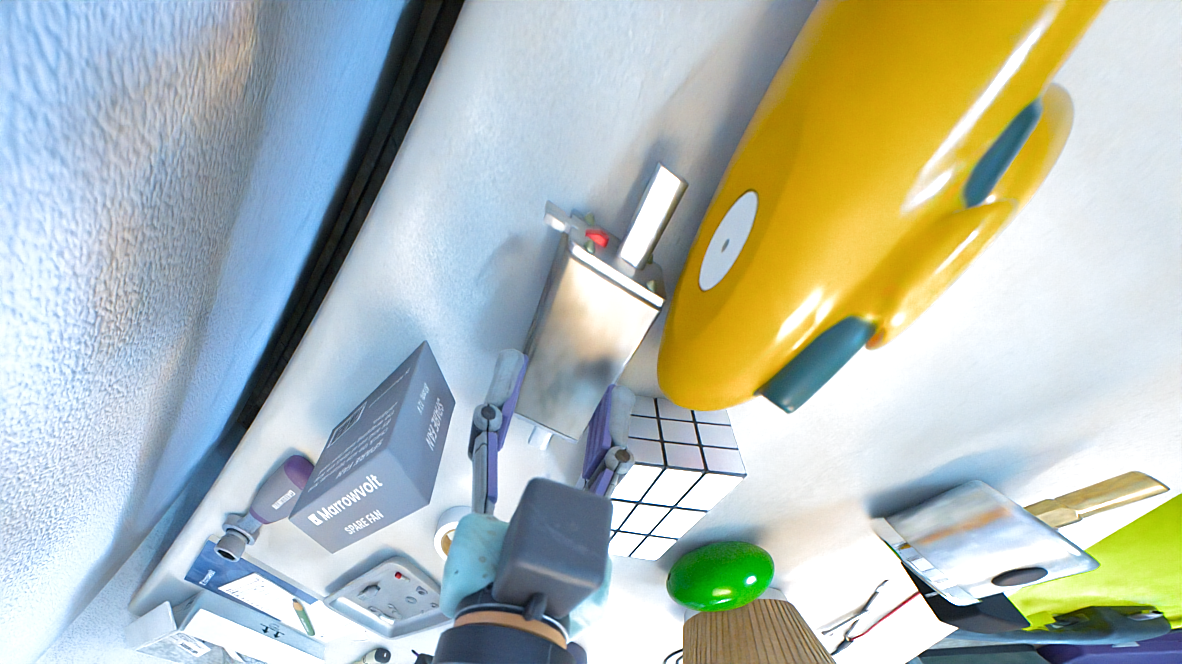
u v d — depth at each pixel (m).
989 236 0.083
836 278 0.090
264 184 0.187
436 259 0.135
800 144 0.085
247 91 0.133
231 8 0.109
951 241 0.083
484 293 0.141
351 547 0.310
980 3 0.073
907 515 0.190
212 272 0.181
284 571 0.373
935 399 0.160
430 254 0.134
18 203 0.077
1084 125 0.111
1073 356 0.148
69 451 0.155
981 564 0.172
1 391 0.101
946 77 0.076
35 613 0.307
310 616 0.458
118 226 0.104
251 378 0.611
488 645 0.073
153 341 0.162
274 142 0.175
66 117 0.078
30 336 0.098
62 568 0.276
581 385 0.141
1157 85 0.108
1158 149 0.115
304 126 0.204
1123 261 0.130
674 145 0.111
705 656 0.275
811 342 0.098
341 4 0.182
